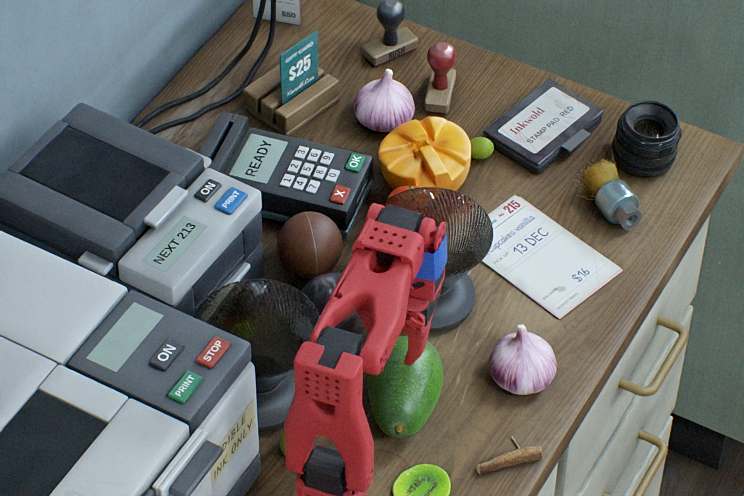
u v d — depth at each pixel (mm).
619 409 2008
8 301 1648
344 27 2165
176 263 1750
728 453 2719
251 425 1671
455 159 1957
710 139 2042
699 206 1974
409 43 2123
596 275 1906
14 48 1845
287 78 2018
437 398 1758
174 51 2135
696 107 2273
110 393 1579
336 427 1523
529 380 1779
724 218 2362
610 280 1905
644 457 2233
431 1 2382
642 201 1979
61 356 1606
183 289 1748
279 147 1974
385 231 1580
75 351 1615
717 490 2675
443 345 1847
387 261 1585
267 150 1971
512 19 2333
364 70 2115
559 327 1863
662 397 2199
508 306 1881
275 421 1769
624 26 2251
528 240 1938
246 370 1627
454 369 1827
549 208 1972
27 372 1594
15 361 1602
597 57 2302
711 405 2588
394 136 1977
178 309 1754
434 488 1728
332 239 1870
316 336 1514
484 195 1985
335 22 2170
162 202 1785
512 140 2014
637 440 2157
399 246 1570
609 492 2121
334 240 1872
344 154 1967
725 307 2458
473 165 2015
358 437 1523
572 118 2037
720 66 2216
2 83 1849
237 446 1660
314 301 1809
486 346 1846
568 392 1808
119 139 1843
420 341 1680
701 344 2524
